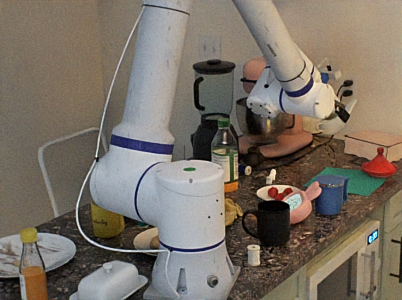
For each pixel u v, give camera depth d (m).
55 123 3.489
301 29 3.016
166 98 1.883
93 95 3.665
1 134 3.243
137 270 1.862
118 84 3.651
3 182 3.292
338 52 2.950
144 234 2.135
